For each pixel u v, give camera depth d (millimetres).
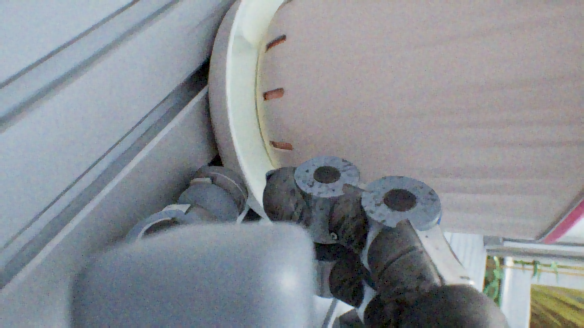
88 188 155
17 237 137
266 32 188
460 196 149
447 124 137
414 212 122
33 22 131
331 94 156
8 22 125
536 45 120
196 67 187
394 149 150
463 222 162
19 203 126
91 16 147
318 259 150
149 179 164
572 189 129
